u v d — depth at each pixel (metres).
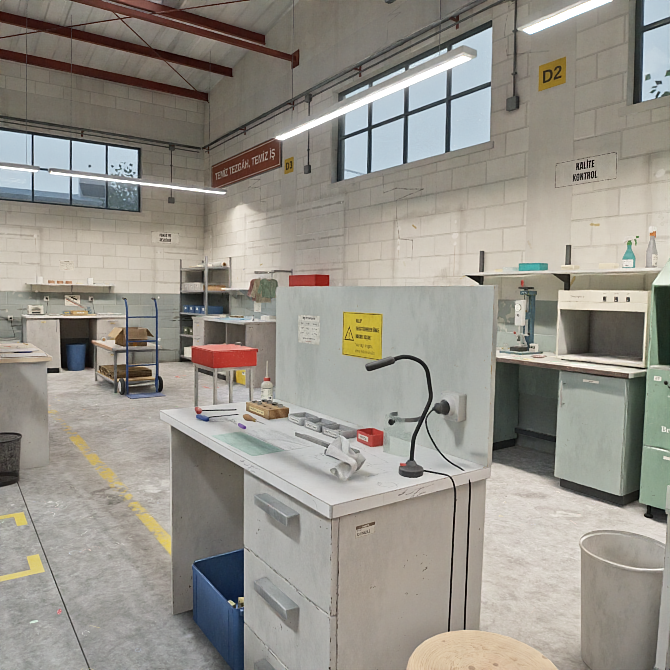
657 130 3.663
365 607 1.236
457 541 1.397
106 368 7.187
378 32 5.967
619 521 3.043
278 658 1.386
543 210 4.393
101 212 9.031
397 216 5.806
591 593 1.782
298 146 7.361
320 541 1.208
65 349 8.871
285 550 1.335
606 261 3.983
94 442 4.493
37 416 3.806
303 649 1.278
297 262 7.446
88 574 2.375
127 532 2.812
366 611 1.239
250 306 8.605
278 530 1.360
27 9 7.089
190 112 9.780
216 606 1.869
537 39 4.385
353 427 1.834
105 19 7.458
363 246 6.283
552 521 3.041
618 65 3.862
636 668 1.713
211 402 6.264
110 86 8.994
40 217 8.544
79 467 3.840
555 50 4.258
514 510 3.198
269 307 8.109
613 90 3.899
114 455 4.147
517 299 4.623
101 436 4.686
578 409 3.437
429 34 5.358
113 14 7.331
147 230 9.493
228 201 9.173
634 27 3.835
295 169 7.430
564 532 2.896
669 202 3.618
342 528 1.185
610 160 3.932
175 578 2.084
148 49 8.187
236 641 1.760
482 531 1.450
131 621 2.039
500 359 3.890
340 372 1.936
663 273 3.059
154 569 2.438
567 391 3.497
